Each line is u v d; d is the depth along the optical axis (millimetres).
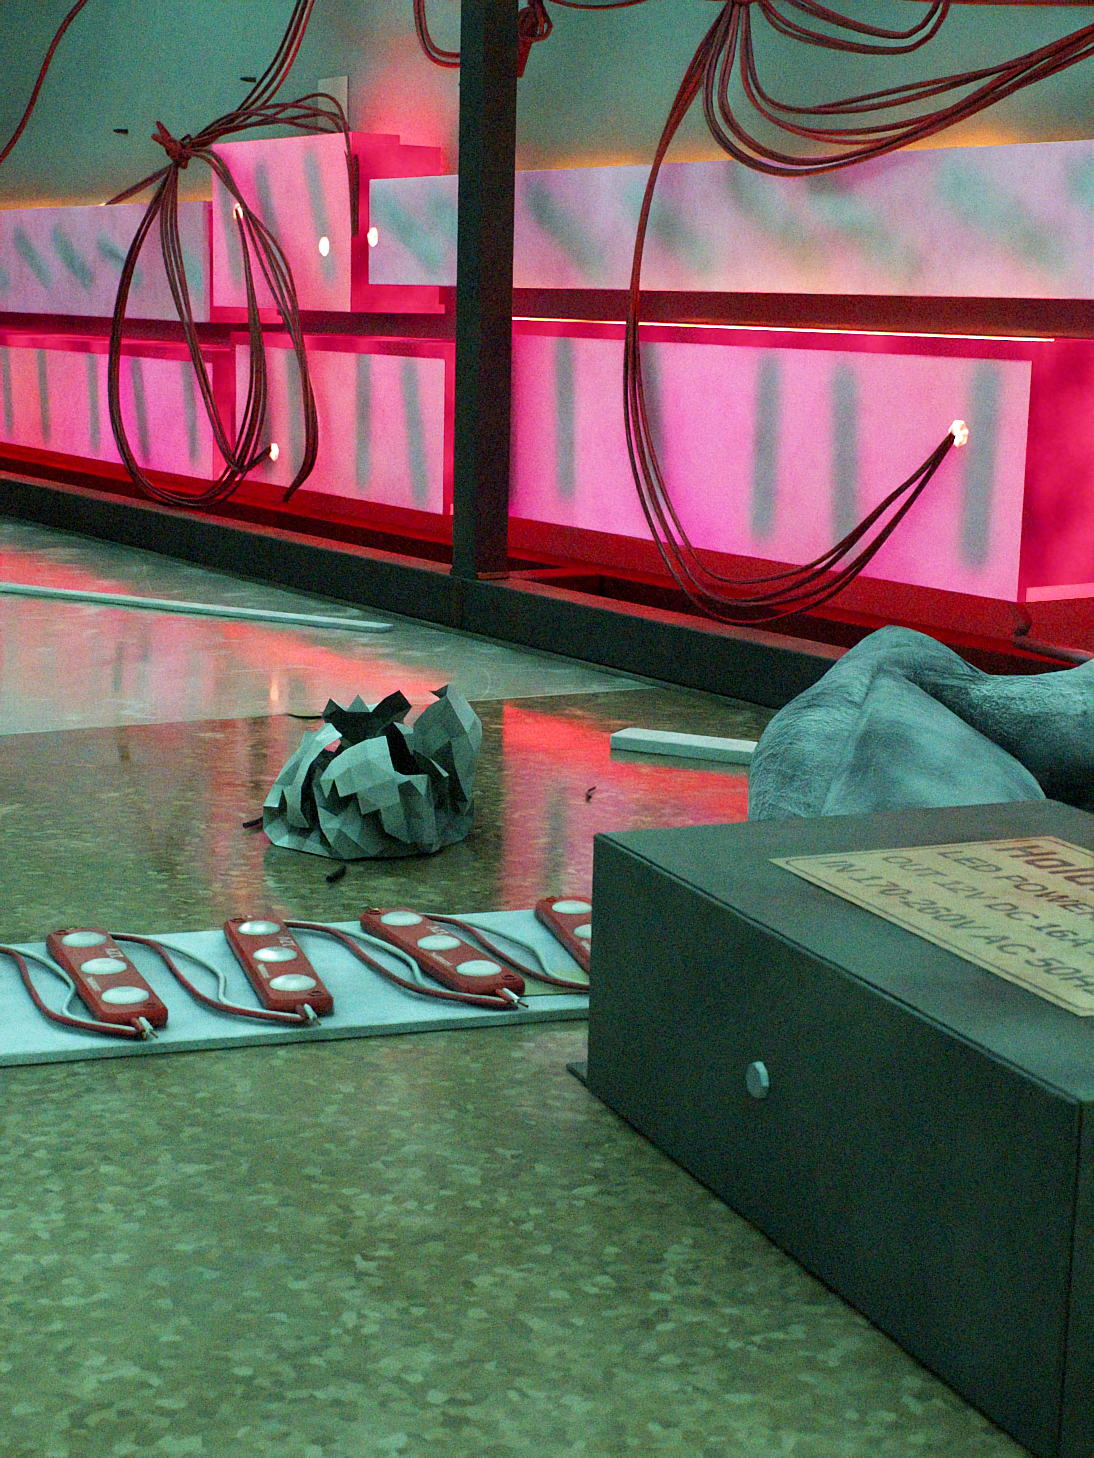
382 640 1072
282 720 868
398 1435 329
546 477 1072
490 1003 513
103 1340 356
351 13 1323
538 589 1051
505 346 1069
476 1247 394
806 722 623
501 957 549
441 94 1249
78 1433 327
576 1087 474
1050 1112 318
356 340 1209
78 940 540
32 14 1715
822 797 607
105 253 1507
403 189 1186
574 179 1058
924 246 871
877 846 457
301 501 1425
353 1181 422
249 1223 402
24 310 1633
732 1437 330
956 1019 348
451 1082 476
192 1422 331
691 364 973
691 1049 424
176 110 1525
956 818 483
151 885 626
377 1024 504
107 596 1178
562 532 1188
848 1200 372
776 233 942
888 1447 328
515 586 1060
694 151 1070
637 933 444
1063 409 823
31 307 1622
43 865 644
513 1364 351
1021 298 906
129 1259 386
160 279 1440
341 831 653
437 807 668
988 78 911
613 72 1118
